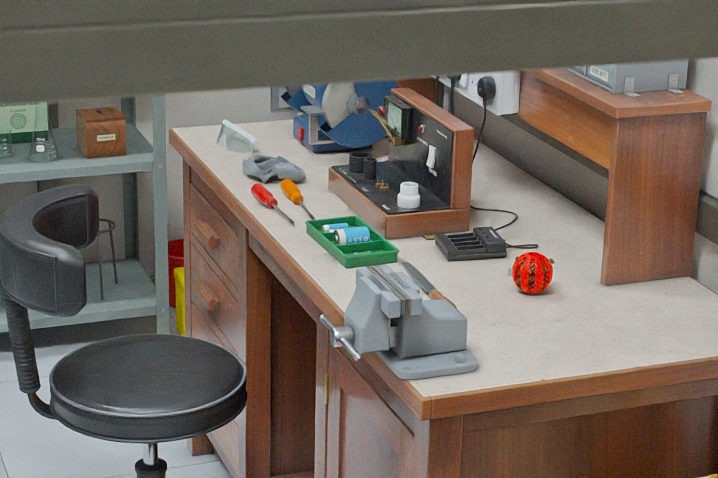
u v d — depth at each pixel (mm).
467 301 2602
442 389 2275
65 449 3785
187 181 3540
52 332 4455
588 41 419
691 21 429
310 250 2816
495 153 3427
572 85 2700
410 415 2375
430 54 404
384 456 2514
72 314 2646
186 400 2781
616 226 2649
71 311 2640
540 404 2352
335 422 2711
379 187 3011
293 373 3314
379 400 2491
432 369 2308
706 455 2549
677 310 2586
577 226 2977
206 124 4686
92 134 4193
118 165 4175
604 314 2562
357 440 2632
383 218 2876
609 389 2354
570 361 2380
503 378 2316
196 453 3765
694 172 2669
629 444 2485
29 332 2853
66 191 2918
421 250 2830
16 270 2674
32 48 367
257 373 3238
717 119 2667
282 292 3242
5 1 362
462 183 2896
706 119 2642
